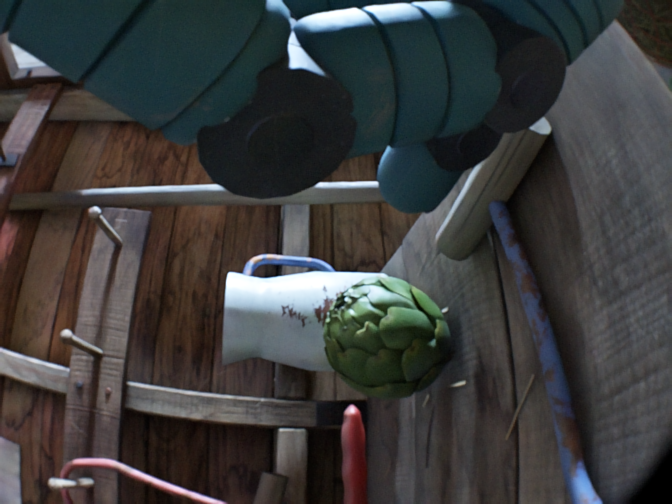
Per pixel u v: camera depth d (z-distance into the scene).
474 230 0.249
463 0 0.076
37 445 0.440
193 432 0.519
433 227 0.360
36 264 0.606
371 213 0.775
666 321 0.100
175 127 0.060
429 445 0.295
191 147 0.795
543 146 0.203
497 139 0.135
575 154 0.173
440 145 0.129
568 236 0.177
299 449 0.454
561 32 0.063
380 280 0.286
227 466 0.497
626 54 0.127
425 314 0.278
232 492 0.475
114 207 0.628
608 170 0.147
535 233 0.207
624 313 0.127
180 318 0.613
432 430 0.297
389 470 0.370
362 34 0.063
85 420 0.402
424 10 0.067
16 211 0.650
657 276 0.110
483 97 0.070
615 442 0.108
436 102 0.068
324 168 0.073
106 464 0.341
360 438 0.305
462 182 0.308
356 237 0.742
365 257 0.723
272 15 0.056
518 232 0.225
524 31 0.064
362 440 0.305
